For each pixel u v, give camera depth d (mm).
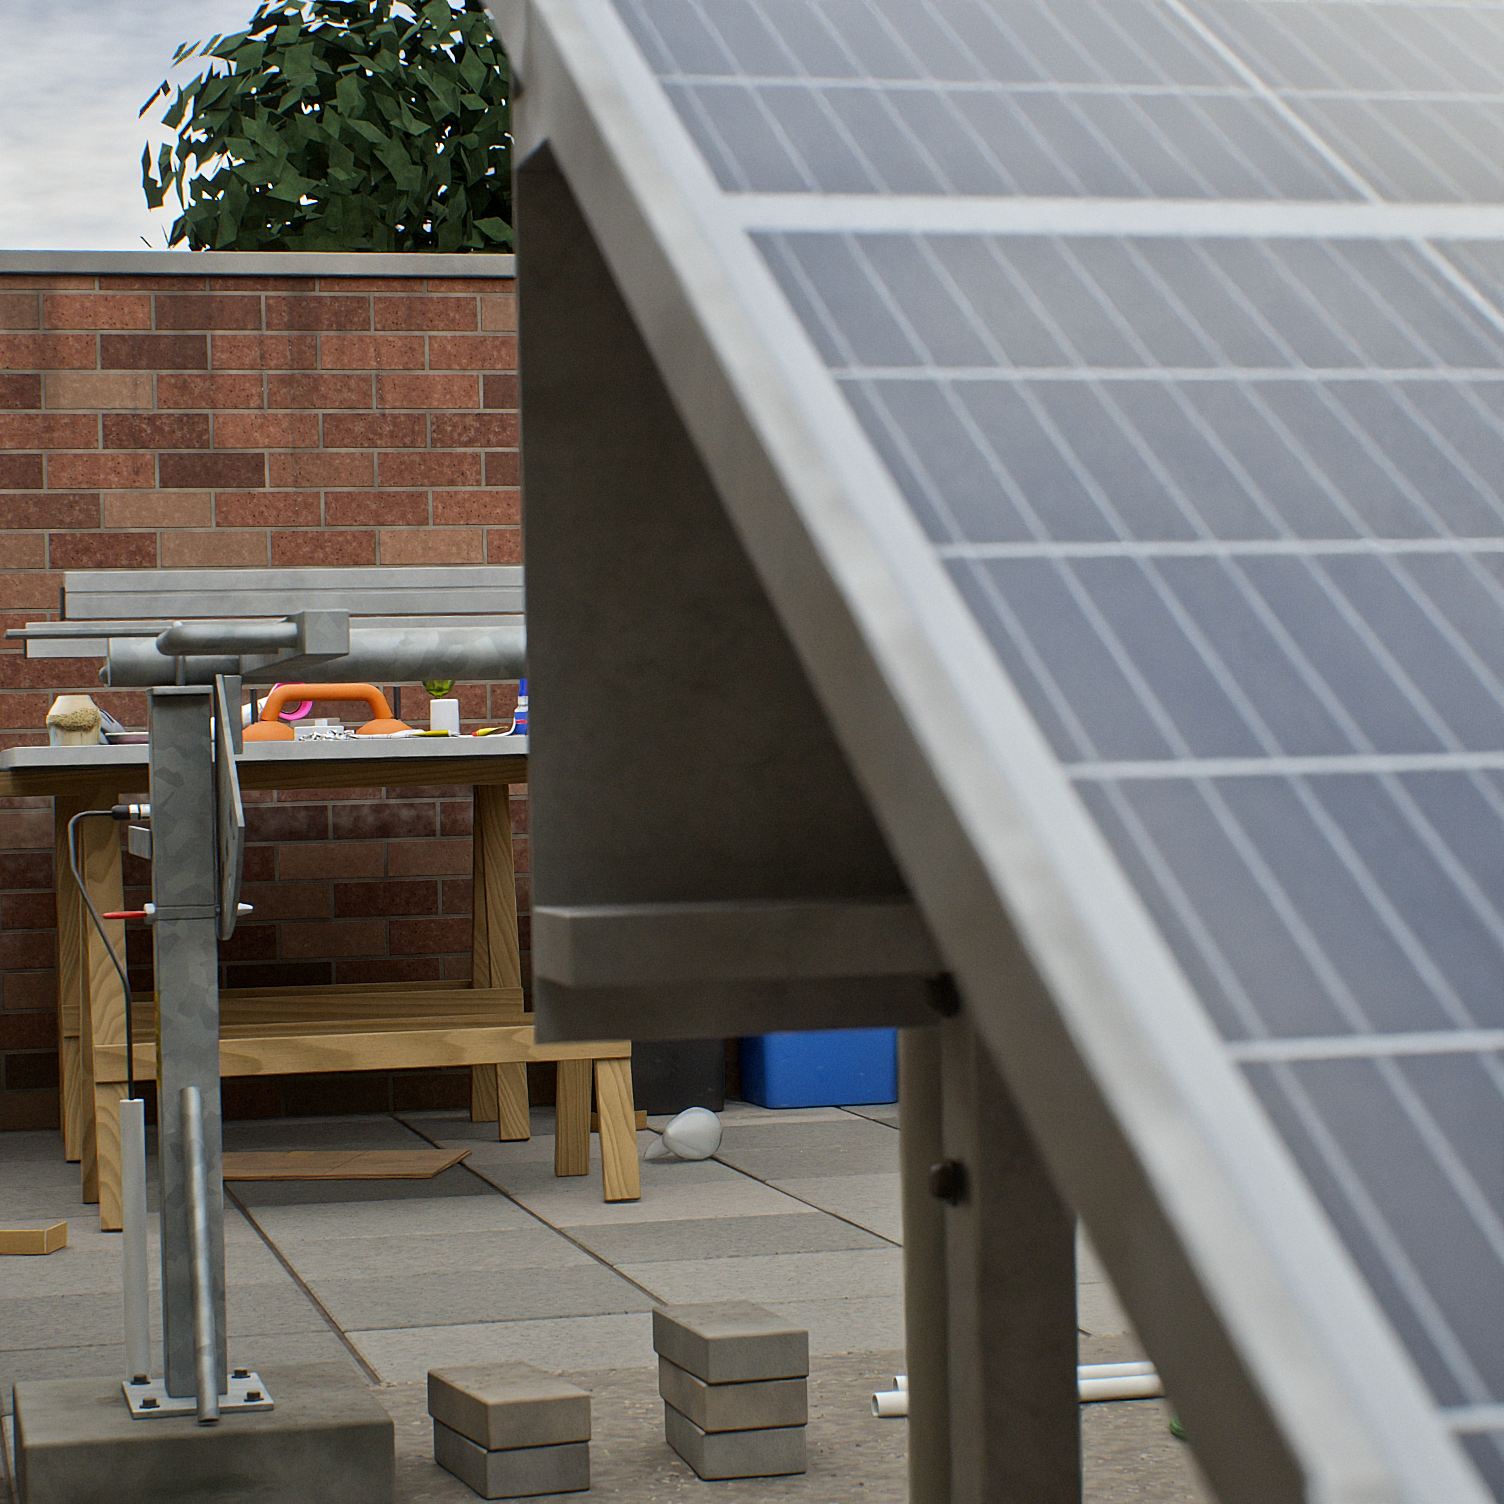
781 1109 7370
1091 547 724
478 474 7551
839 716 699
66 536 7343
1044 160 934
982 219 890
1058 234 886
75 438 7350
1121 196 915
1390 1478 471
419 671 3613
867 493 737
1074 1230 1472
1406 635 702
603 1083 5916
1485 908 610
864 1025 1550
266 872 7435
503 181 9505
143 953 7373
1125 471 760
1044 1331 1467
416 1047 5833
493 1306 4785
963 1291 1479
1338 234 906
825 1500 3456
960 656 675
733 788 1537
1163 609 702
